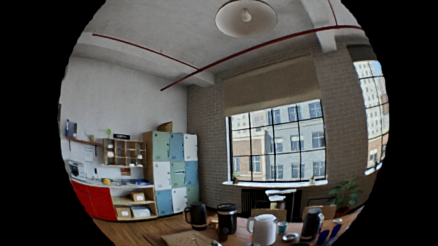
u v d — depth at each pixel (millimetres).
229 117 3703
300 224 1038
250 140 3319
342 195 1882
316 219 712
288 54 2896
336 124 2217
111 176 2569
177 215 3125
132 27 1968
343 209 1569
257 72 3278
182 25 2202
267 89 3094
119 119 2972
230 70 3750
